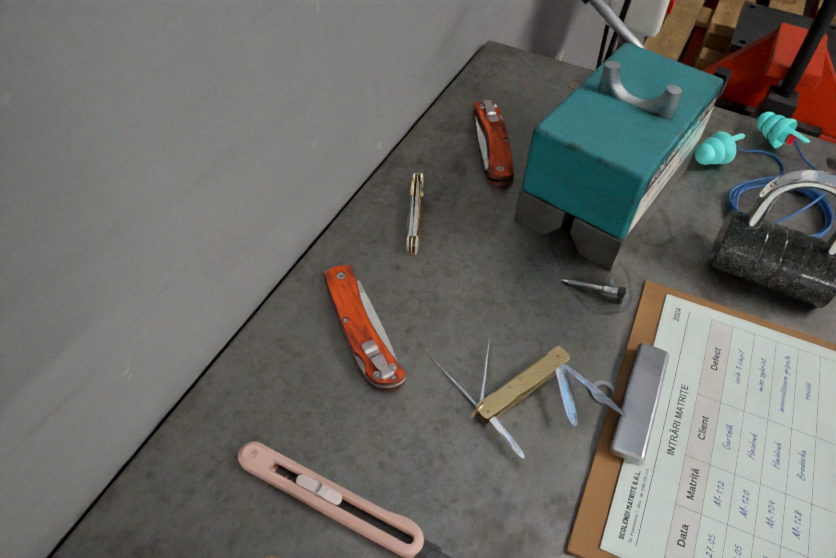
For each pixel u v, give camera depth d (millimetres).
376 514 376
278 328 471
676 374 447
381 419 425
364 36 483
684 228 545
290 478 396
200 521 380
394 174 581
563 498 393
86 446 367
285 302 486
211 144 369
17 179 263
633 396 424
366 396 436
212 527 378
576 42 1241
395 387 437
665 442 414
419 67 599
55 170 278
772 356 458
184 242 381
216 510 384
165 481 395
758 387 441
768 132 612
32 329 300
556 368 435
